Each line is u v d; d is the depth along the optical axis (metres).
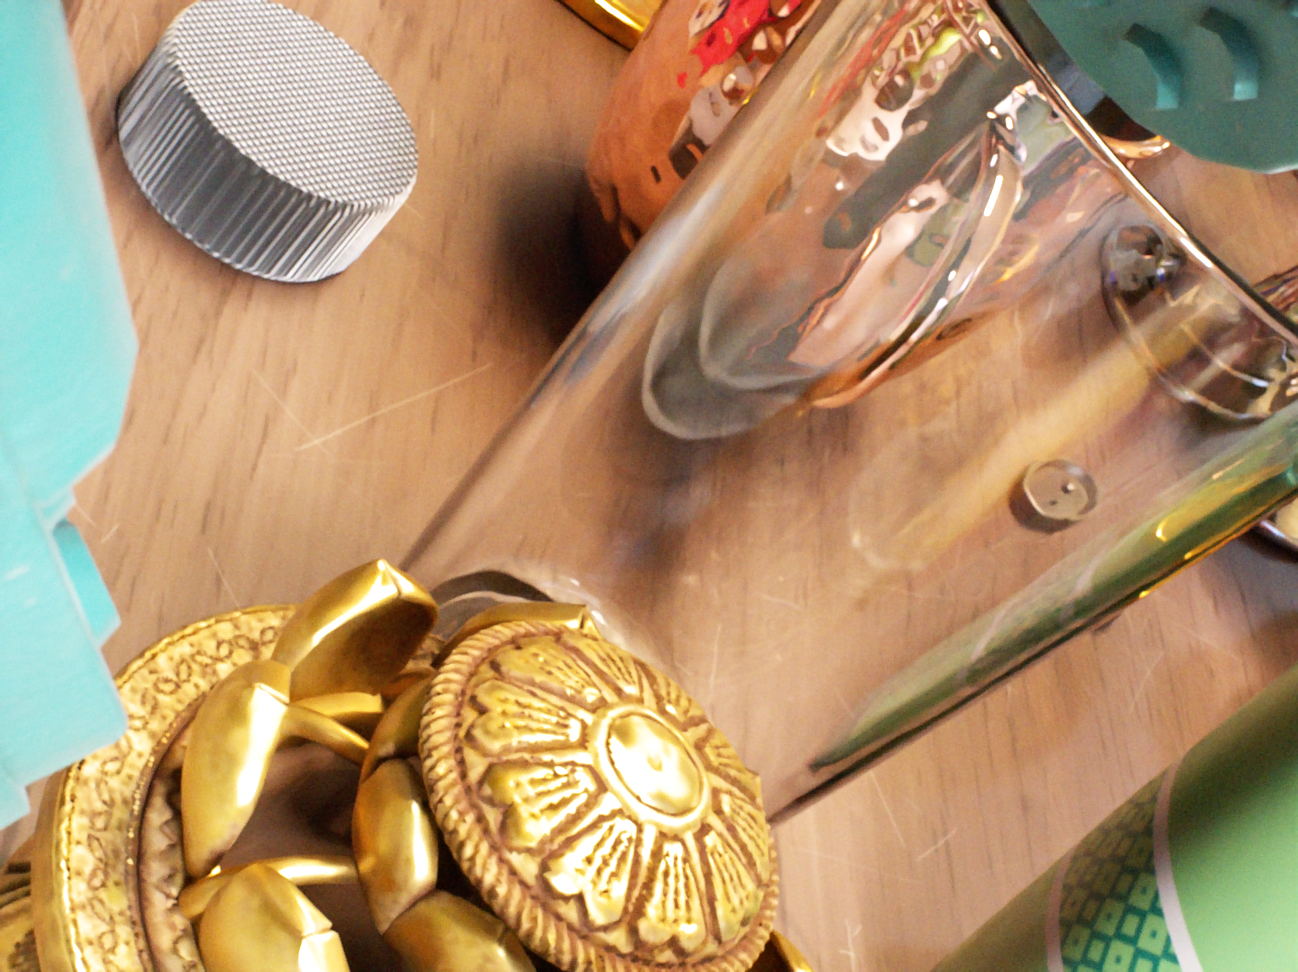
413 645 0.255
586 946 0.212
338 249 0.383
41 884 0.221
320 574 0.347
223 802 0.217
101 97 0.383
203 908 0.221
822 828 0.386
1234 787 0.311
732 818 0.228
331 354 0.381
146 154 0.371
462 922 0.214
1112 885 0.324
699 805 0.224
